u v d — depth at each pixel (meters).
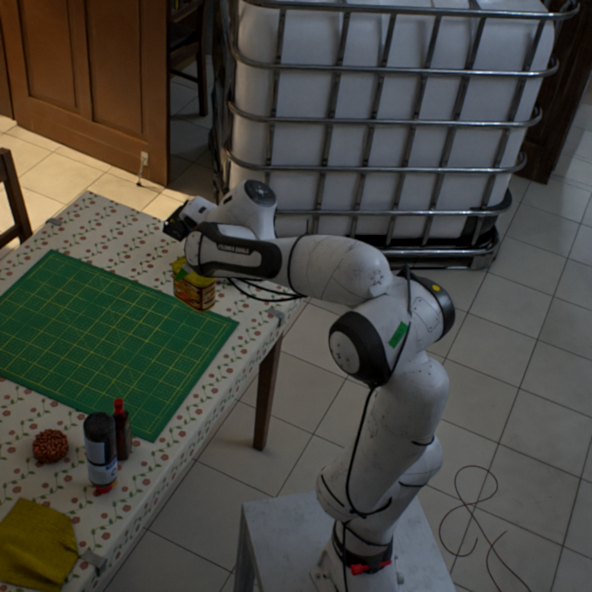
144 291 2.323
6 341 2.139
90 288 2.310
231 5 3.063
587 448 3.064
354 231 3.494
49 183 3.887
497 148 3.327
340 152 3.245
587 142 4.642
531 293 3.663
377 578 1.630
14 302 2.242
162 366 2.131
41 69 3.893
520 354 3.382
